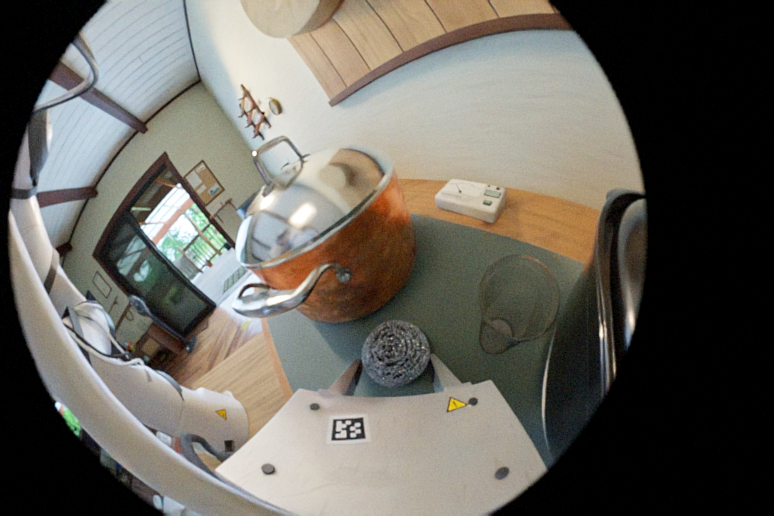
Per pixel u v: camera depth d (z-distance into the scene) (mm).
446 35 118
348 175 158
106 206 1145
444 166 353
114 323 1326
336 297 186
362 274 175
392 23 158
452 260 222
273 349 275
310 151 846
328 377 191
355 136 529
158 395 116
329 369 200
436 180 395
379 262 178
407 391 132
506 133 177
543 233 137
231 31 409
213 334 1813
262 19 228
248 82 729
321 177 162
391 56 225
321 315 216
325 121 581
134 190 1367
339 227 146
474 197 244
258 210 185
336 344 227
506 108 146
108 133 711
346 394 106
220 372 347
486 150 236
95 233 1073
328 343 234
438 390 91
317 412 72
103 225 1154
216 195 1983
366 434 51
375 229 162
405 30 158
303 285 118
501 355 98
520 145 165
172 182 2892
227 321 1883
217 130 1772
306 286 116
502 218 208
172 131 1467
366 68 287
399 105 327
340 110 483
